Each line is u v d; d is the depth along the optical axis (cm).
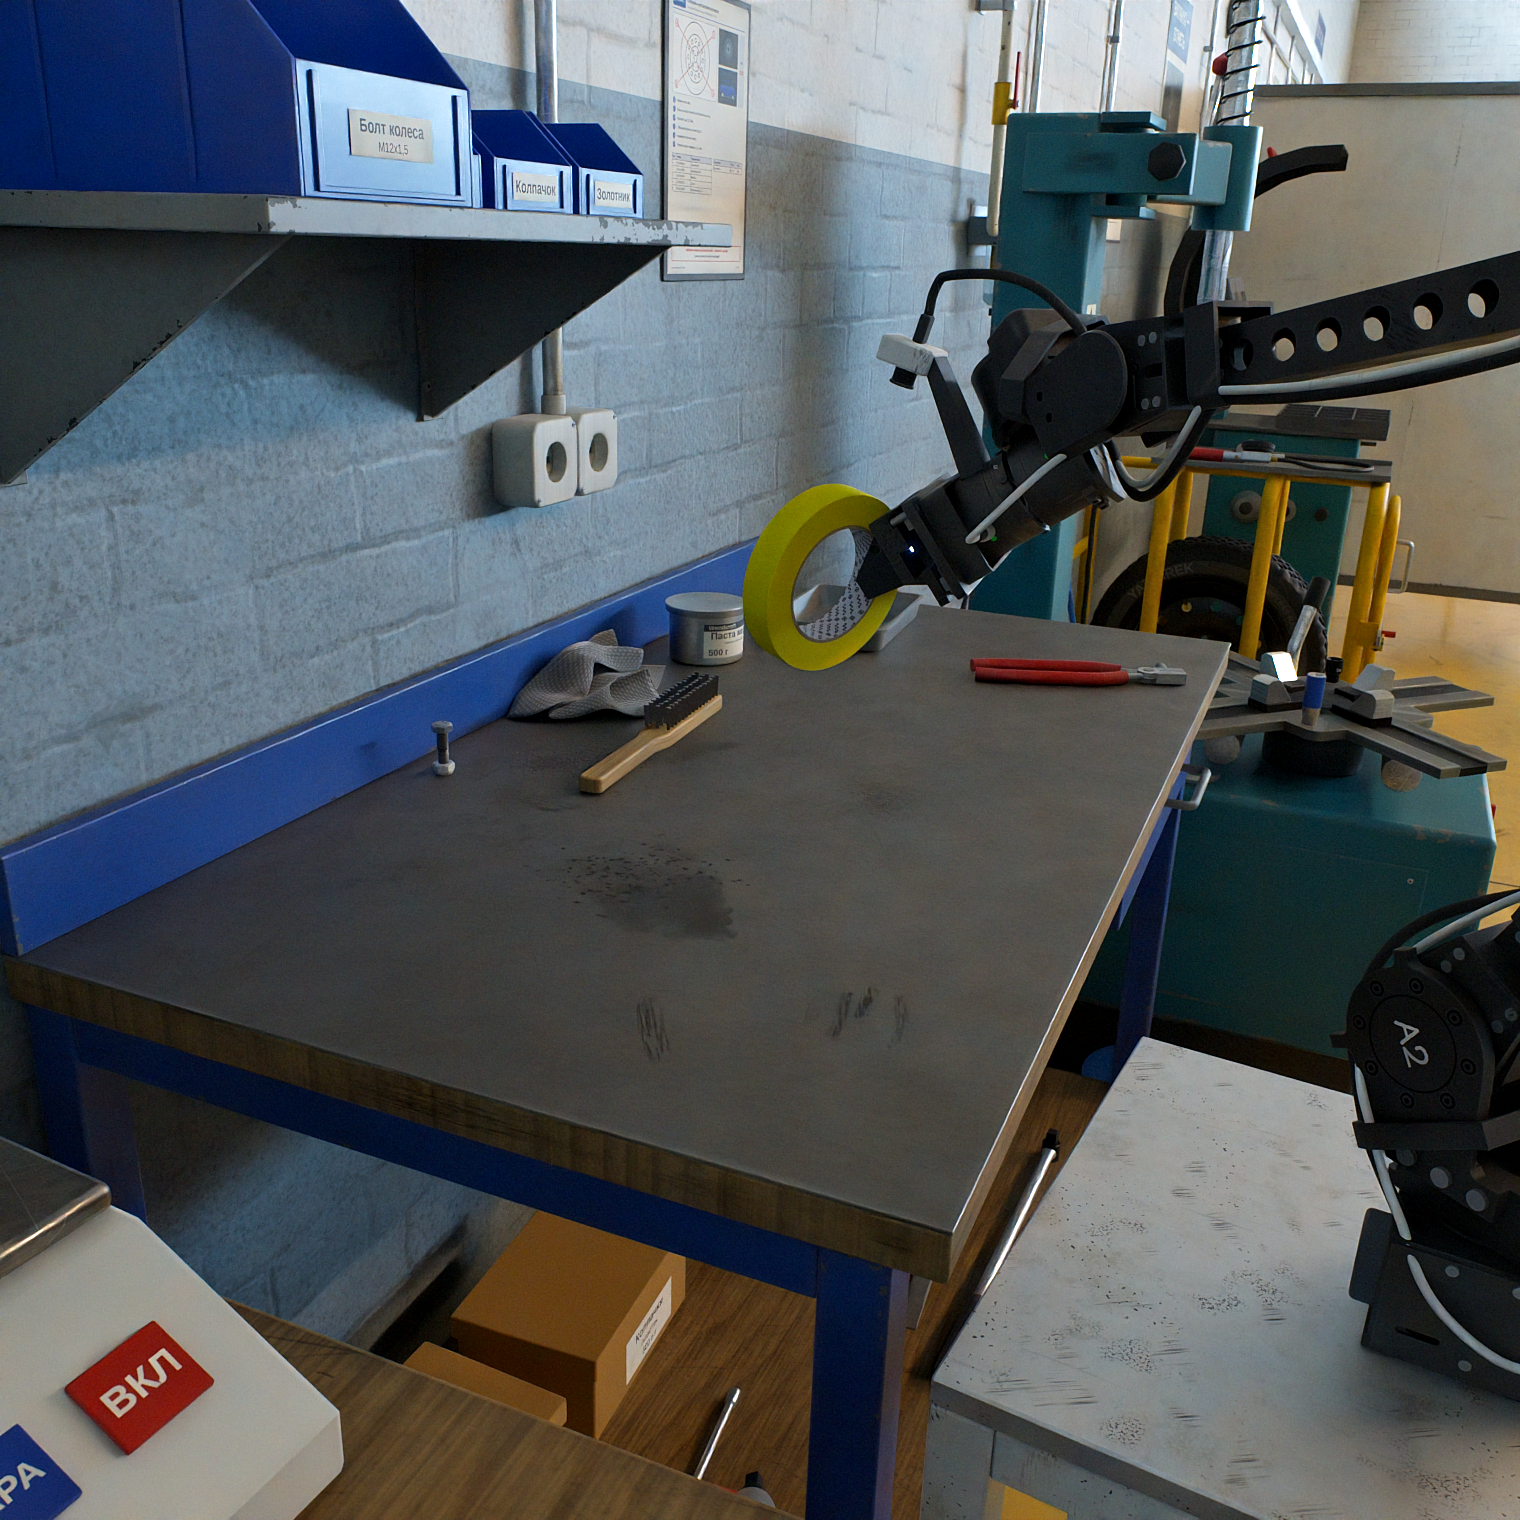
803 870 107.1
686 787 122.7
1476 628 545.9
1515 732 424.3
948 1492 67.9
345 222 73.0
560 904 100.4
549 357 138.3
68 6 72.0
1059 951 95.9
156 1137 108.8
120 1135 97.2
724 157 169.4
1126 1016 190.7
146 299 78.4
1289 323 70.5
